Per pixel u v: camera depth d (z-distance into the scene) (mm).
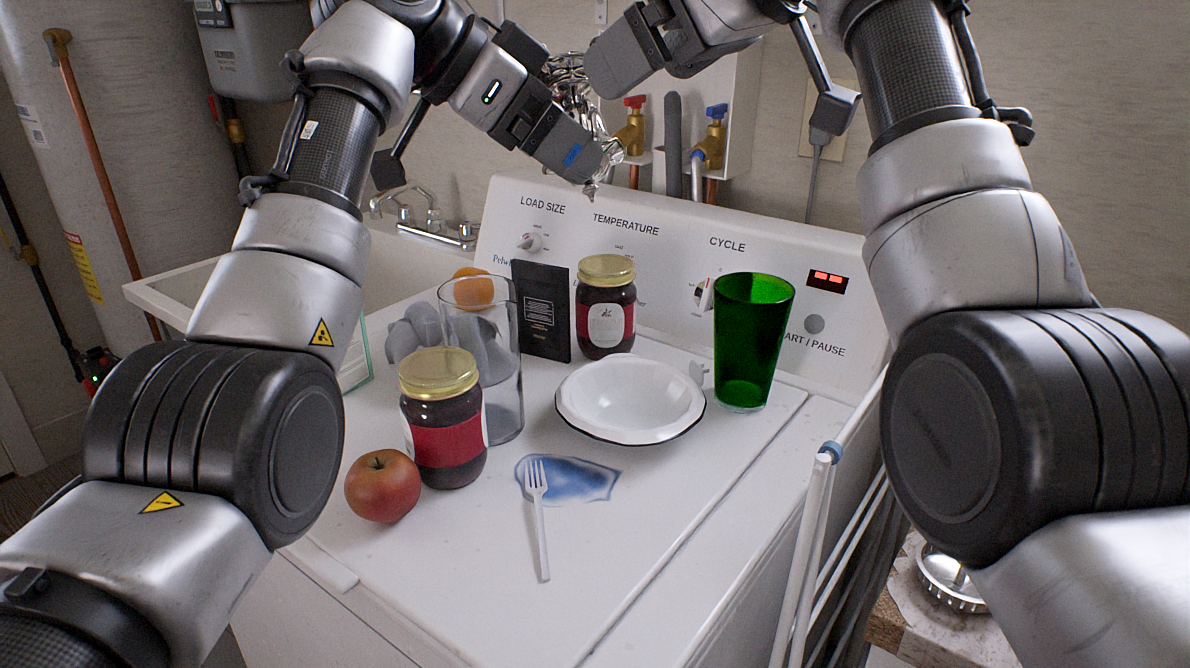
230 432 291
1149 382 225
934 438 259
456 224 1560
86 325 2127
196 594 260
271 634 853
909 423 275
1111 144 789
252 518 298
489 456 717
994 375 231
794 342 867
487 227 1154
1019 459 221
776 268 878
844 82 936
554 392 828
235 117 1752
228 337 341
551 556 593
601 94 461
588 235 1040
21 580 230
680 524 628
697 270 940
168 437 292
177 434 292
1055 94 803
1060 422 216
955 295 267
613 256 879
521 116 481
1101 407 219
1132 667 183
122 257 1719
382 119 428
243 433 291
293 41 1499
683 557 595
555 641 517
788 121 1010
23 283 1961
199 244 1794
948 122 293
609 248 1019
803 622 660
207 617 265
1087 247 844
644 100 1114
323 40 403
